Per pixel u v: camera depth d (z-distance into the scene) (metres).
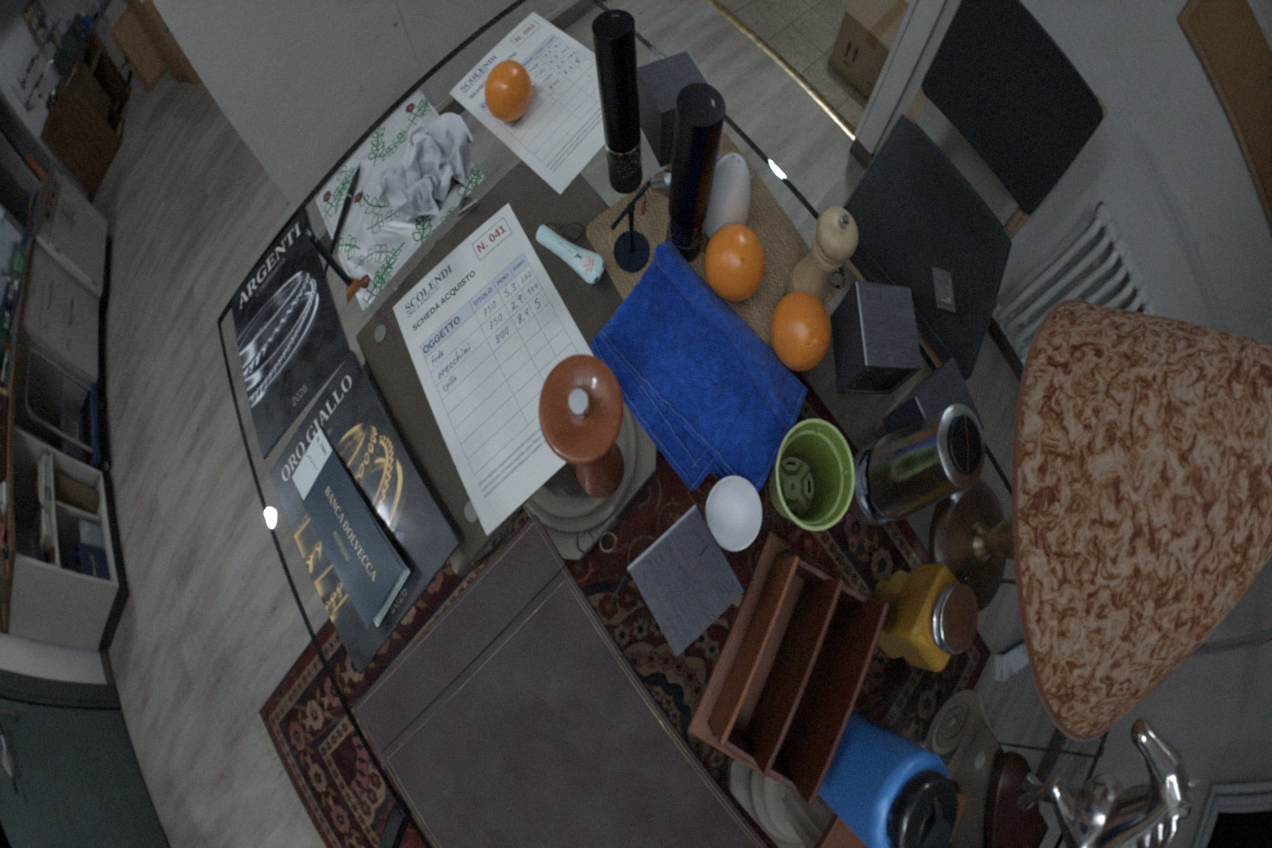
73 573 0.677
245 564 1.174
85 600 0.756
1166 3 0.338
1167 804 0.113
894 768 0.283
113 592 0.943
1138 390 0.188
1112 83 0.605
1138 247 0.719
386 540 0.502
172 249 1.523
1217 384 0.118
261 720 1.031
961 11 0.773
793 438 0.486
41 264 0.747
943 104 0.947
